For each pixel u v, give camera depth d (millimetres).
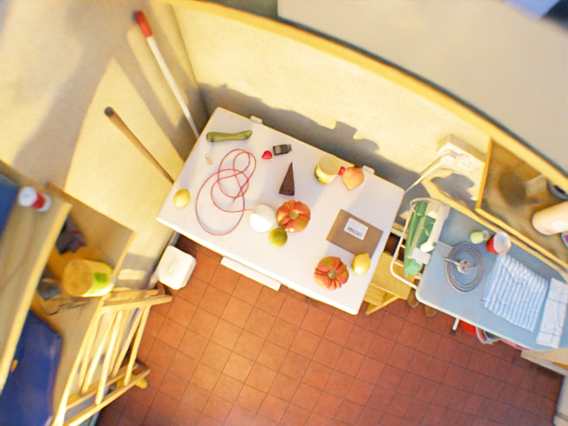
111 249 700
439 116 829
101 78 758
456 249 1083
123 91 878
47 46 534
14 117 540
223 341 1851
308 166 1172
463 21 235
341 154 1355
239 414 1759
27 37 474
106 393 1750
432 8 242
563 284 1045
